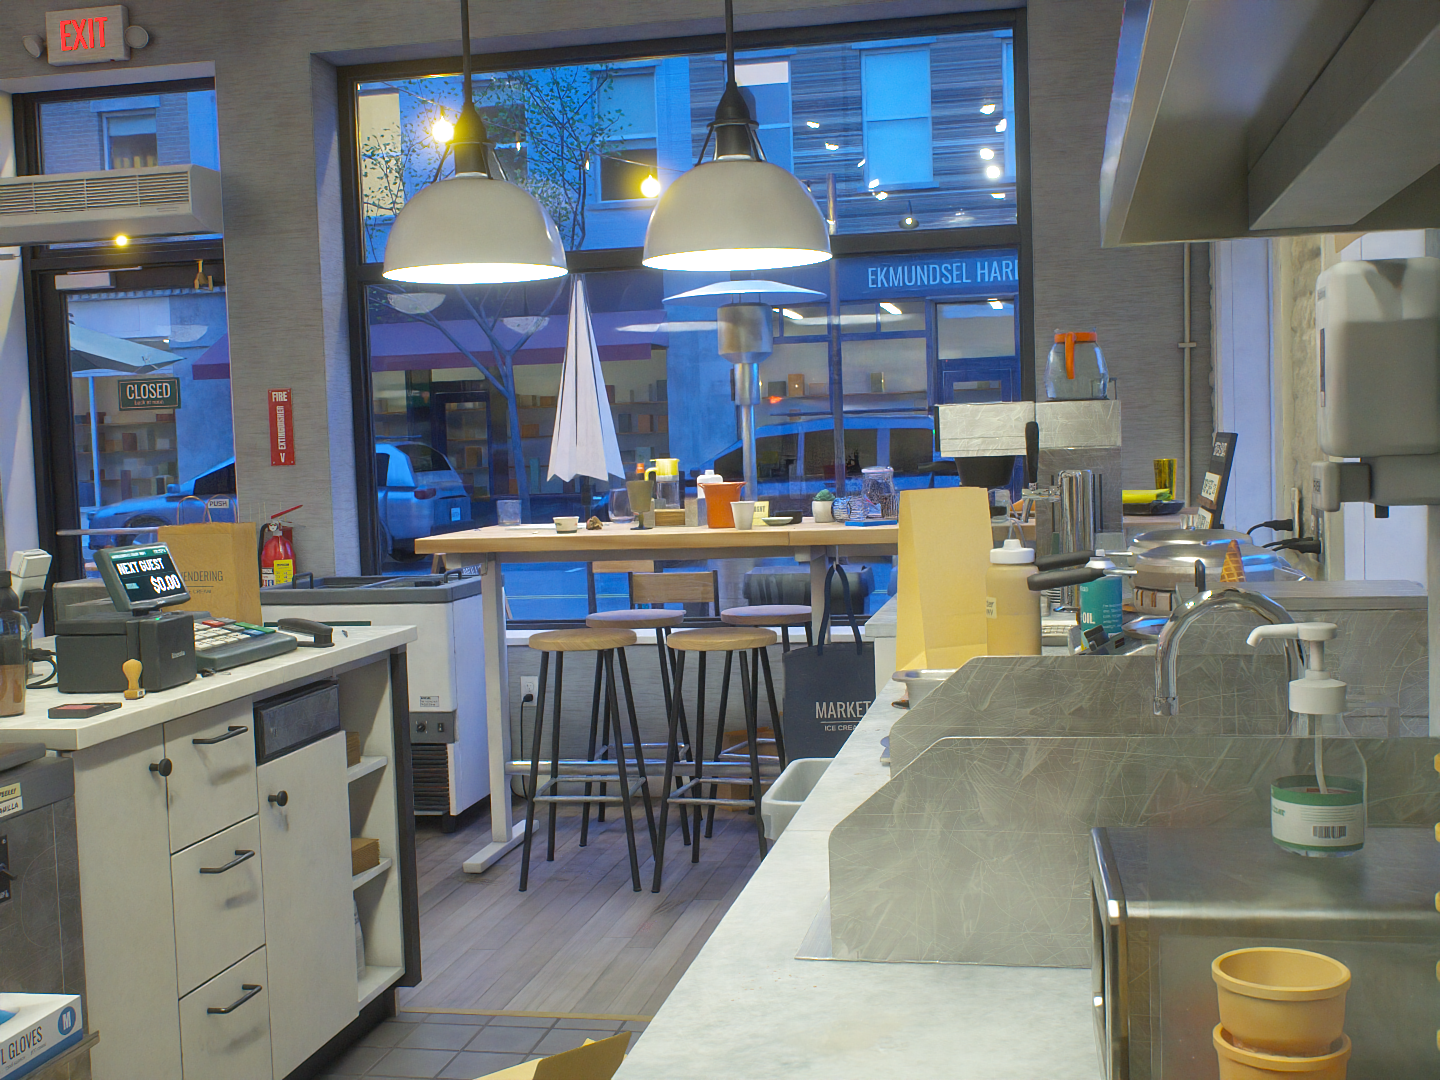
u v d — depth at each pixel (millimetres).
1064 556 2829
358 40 6232
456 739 5687
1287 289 3670
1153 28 608
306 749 3358
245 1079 3082
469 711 5787
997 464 4005
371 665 3824
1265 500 5120
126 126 26111
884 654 3605
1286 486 3698
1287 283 3669
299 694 3337
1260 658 1648
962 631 2756
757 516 5137
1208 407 5704
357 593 5662
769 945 1332
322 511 6389
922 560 2734
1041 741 1243
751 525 4879
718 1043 1119
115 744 2687
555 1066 2819
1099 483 3919
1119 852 1026
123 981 2694
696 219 4662
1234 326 5104
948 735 1716
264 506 6436
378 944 3868
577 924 4570
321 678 3477
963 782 1257
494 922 4617
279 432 6399
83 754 2599
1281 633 1003
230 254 6394
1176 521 4545
